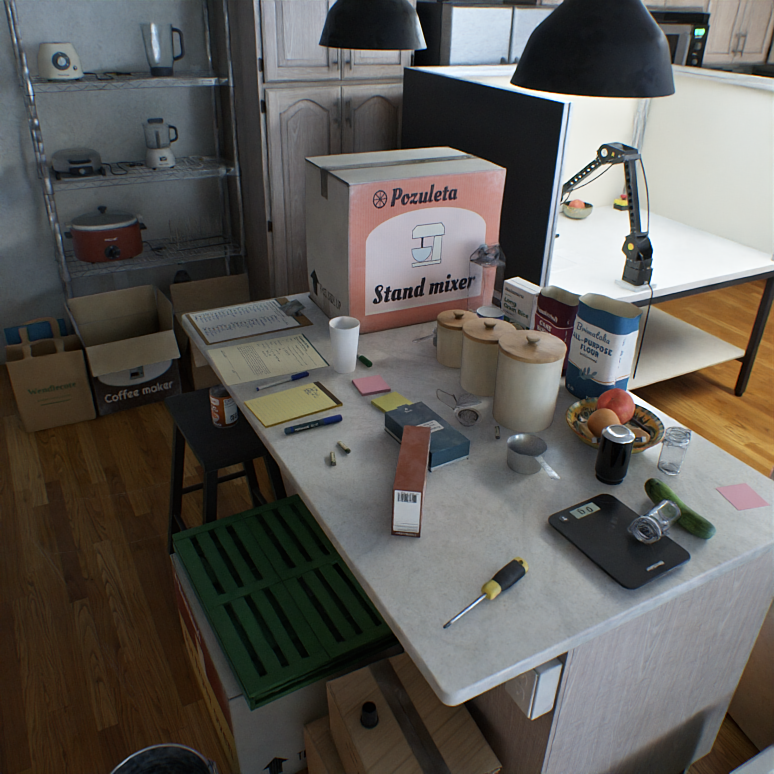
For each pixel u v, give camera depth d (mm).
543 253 2569
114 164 3613
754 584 1480
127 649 2208
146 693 2074
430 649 1121
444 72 3185
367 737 1445
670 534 1373
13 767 1866
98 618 2310
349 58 3314
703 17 4547
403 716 1488
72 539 2627
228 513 2781
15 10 2826
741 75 3296
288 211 3514
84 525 2695
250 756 1759
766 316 3474
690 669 1519
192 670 2149
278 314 2199
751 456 3221
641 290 2939
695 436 1676
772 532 1385
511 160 2612
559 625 1170
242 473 2550
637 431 1611
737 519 1417
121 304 3454
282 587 1854
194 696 2071
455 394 1815
